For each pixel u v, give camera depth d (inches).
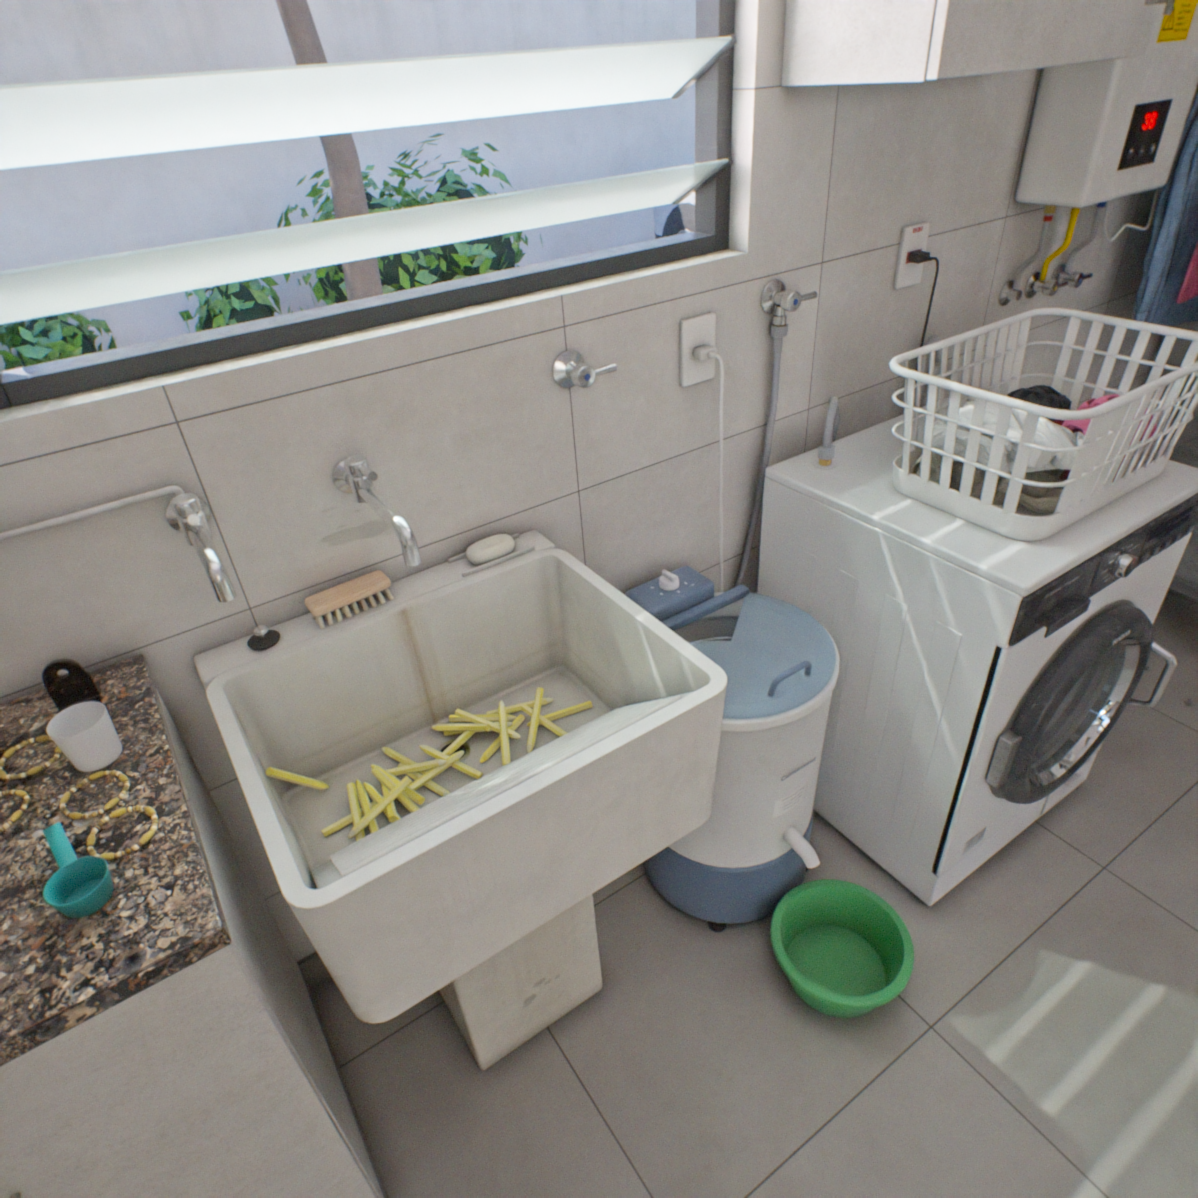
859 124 56.43
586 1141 53.81
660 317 54.23
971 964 62.30
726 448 63.68
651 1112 55.03
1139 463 53.54
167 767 36.29
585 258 52.14
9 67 186.76
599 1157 52.97
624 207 54.81
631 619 46.90
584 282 51.56
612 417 55.78
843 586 60.14
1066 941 63.35
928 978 61.59
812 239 58.82
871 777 65.71
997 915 65.61
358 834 45.55
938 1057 56.78
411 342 45.22
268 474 44.02
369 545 49.54
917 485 55.85
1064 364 62.14
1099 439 47.24
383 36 226.26
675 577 61.28
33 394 37.96
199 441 41.25
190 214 219.51
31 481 37.84
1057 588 49.49
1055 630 49.75
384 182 220.86
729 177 54.59
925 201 63.79
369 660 48.68
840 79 47.67
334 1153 40.76
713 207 55.23
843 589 60.26
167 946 28.65
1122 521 52.46
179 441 40.71
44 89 32.23
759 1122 54.08
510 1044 58.29
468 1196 51.62
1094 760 78.74
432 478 49.91
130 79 33.42
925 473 54.72
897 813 64.60
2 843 33.17
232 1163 36.51
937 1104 54.29
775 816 58.65
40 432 37.16
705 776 43.86
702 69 50.71
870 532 55.88
